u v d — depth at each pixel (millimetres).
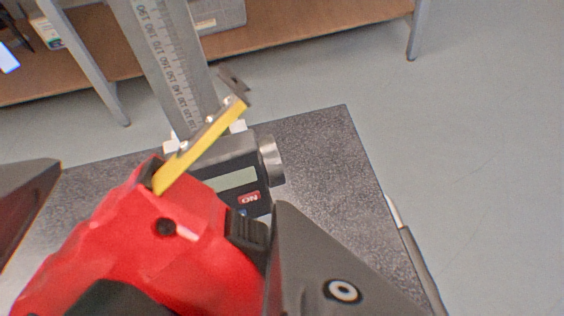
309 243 100
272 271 98
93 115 1813
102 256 103
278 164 284
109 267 104
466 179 1461
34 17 1656
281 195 470
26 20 1914
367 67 1812
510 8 1929
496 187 1432
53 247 462
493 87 1679
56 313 108
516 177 1446
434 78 1738
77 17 1890
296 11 1763
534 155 1488
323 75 1812
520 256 1295
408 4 1715
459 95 1674
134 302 103
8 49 1807
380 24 1960
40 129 1797
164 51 205
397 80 1752
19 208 101
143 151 525
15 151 1740
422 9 1581
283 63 1879
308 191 469
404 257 416
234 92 94
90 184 504
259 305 111
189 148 102
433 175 1482
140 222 100
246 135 265
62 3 1951
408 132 1597
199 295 106
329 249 99
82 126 1783
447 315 524
